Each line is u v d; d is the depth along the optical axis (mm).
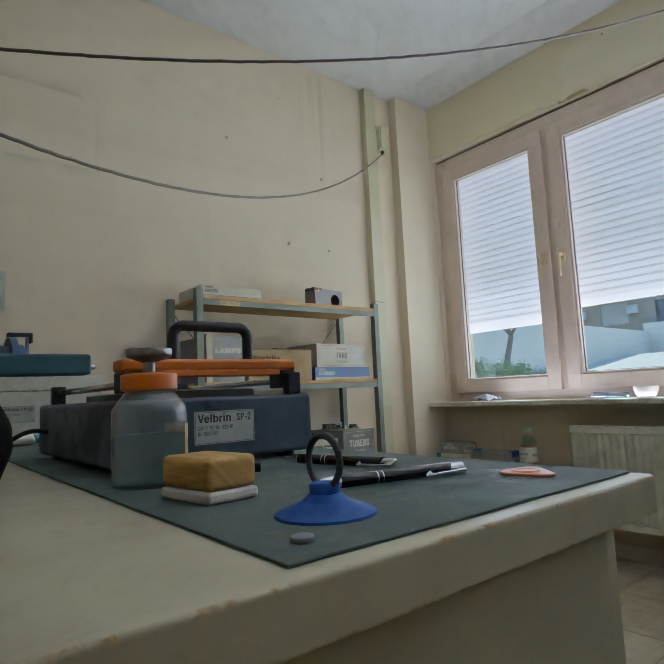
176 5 2571
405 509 322
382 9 2663
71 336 2179
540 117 3032
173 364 573
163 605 193
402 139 3466
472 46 2984
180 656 180
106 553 264
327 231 3071
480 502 331
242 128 2797
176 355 585
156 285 2420
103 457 537
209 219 2620
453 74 3241
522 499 334
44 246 2156
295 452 679
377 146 3345
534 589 354
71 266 2209
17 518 359
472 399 3102
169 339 585
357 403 3063
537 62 3016
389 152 3466
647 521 2396
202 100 2671
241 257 2706
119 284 2320
